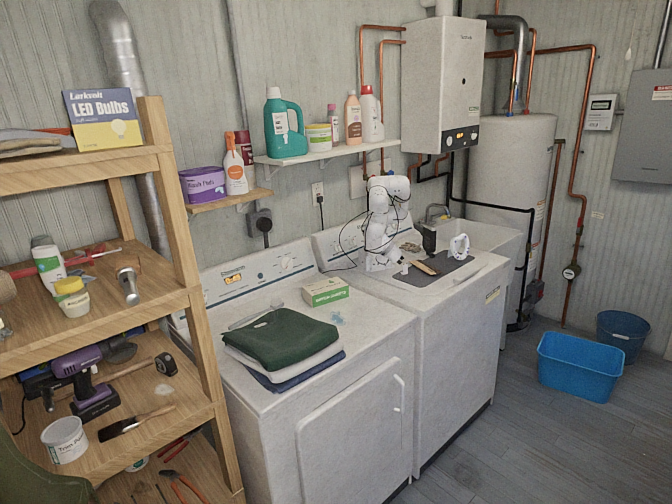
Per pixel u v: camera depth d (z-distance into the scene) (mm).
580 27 2386
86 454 999
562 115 2593
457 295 1633
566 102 2555
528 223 2555
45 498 797
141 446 1024
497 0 2505
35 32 1147
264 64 1639
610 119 2350
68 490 884
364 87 1859
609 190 2520
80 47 1224
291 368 1099
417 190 2540
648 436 2013
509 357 2657
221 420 1182
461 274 1696
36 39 1152
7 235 1217
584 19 2360
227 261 1633
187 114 1484
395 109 2223
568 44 2456
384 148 2241
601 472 1846
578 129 2505
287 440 1177
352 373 1309
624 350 2466
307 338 1180
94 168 812
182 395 1179
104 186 1360
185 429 1110
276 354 1090
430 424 1767
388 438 1526
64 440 952
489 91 2819
